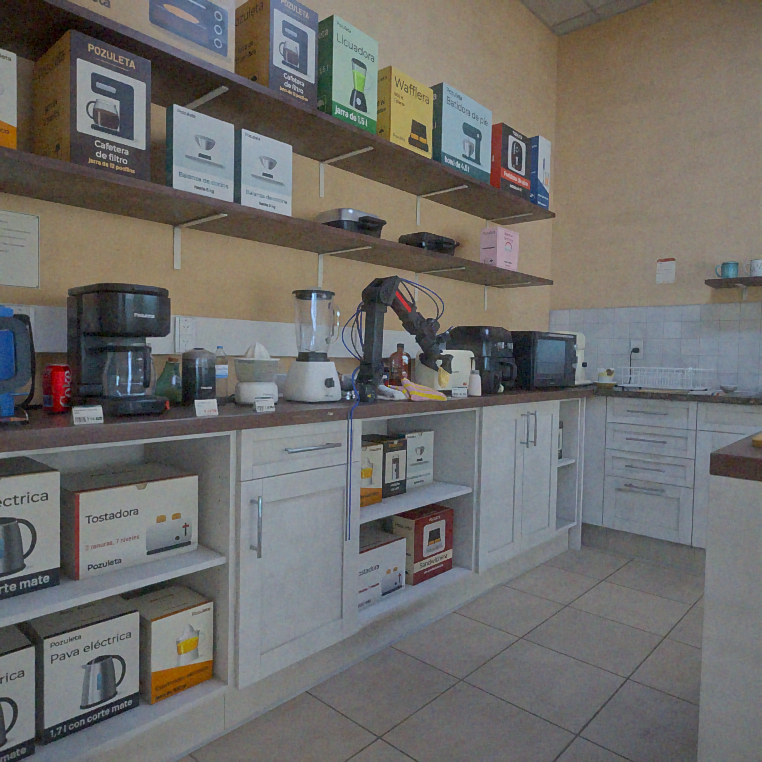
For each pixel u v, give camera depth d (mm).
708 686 1031
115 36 1476
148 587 1870
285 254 2294
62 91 1418
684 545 2957
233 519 1554
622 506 3109
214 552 1582
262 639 1627
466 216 3209
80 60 1400
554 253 3962
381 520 2753
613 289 3695
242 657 1570
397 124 2258
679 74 3416
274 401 1771
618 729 1669
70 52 1383
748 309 3189
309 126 2034
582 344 3563
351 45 2059
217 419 1437
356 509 1876
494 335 2663
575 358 3192
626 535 3153
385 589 2129
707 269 3331
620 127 3651
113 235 1798
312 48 1929
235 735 1609
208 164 1663
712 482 1022
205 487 1626
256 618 1599
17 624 1626
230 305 2118
